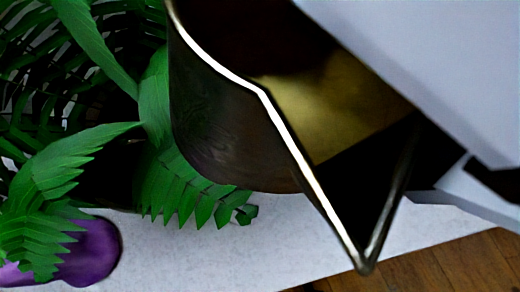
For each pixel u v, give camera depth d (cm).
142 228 45.0
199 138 9.9
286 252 38.5
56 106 29.2
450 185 7.3
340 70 13.7
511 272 90.9
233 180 11.5
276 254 38.8
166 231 43.8
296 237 38.5
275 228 39.5
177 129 11.5
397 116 11.7
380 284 99.9
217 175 11.8
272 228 39.6
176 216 43.9
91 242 42.7
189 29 6.2
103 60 18.5
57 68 25.1
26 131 22.3
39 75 28.1
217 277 40.4
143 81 19.5
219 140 9.0
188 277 41.5
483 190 6.8
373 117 13.2
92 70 52.1
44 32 43.0
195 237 42.4
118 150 25.8
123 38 24.9
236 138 8.3
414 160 5.8
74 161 16.4
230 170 10.7
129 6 23.0
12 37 21.3
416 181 7.8
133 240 45.0
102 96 35.9
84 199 21.2
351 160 7.6
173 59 7.9
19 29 21.4
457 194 7.0
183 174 19.7
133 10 24.6
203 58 6.1
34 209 16.3
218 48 13.4
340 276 103.8
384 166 6.3
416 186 8.0
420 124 6.1
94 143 17.4
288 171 9.5
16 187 16.9
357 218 6.0
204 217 19.6
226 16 12.2
